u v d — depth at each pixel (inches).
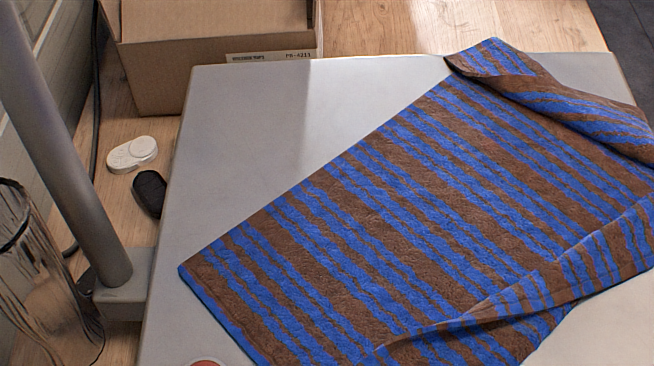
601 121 23.17
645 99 80.70
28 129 17.16
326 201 22.63
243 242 21.78
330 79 26.74
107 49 36.24
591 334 18.91
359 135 24.68
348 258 21.13
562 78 26.01
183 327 20.08
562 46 33.89
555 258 20.54
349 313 19.88
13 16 15.12
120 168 29.86
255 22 28.50
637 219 20.45
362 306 20.00
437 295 20.05
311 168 23.82
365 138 24.35
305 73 27.07
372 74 26.77
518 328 18.95
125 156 30.27
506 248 20.93
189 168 24.21
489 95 25.38
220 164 24.23
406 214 22.07
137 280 23.37
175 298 20.76
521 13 35.85
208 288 20.74
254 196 23.18
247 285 20.73
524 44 34.12
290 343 19.37
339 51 34.57
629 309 19.30
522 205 21.96
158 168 30.22
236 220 22.57
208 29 28.62
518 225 21.46
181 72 30.14
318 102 25.94
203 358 18.85
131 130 31.93
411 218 21.95
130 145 30.61
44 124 17.32
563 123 24.21
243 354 19.39
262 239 21.81
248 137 25.00
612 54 26.83
